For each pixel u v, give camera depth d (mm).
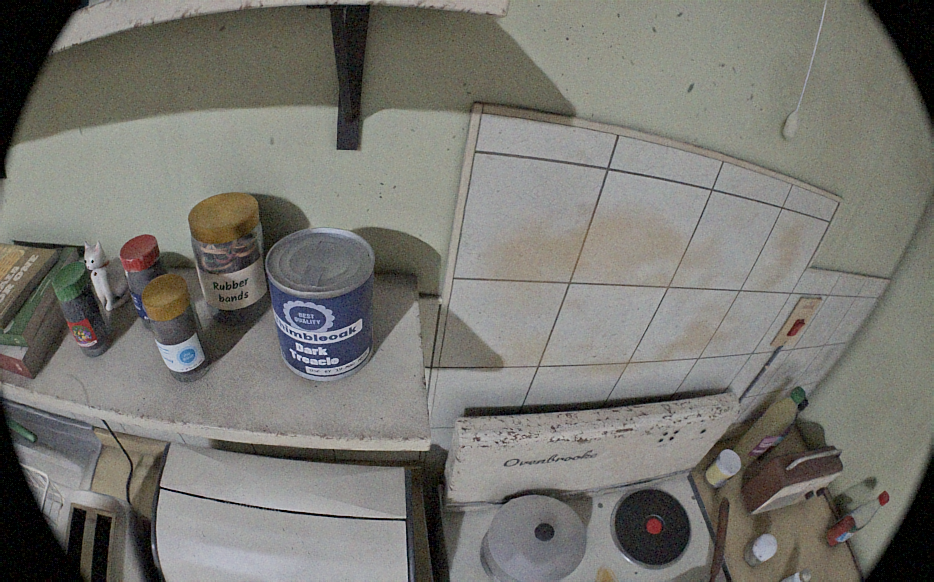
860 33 325
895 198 528
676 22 338
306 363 340
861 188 502
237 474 525
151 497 586
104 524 388
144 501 573
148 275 318
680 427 675
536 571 564
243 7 128
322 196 415
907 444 572
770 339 702
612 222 479
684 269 543
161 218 389
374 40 326
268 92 337
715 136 426
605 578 639
